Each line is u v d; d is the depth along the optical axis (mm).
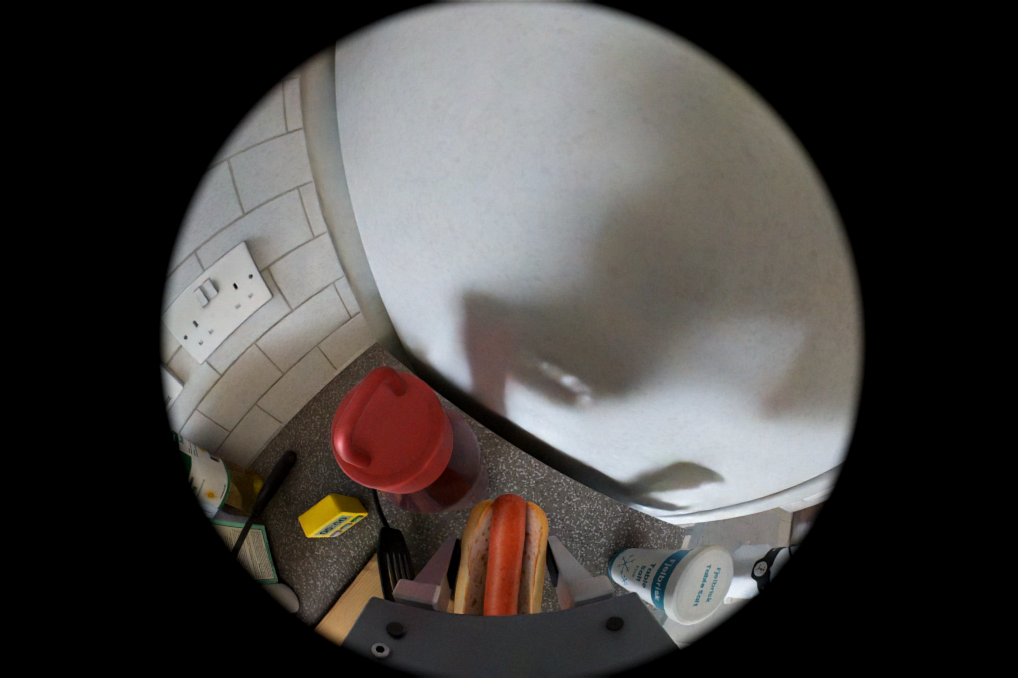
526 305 146
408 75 62
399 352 460
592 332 129
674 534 175
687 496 178
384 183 140
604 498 224
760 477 95
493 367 228
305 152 120
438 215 135
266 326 178
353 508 166
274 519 130
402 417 80
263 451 192
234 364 141
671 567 84
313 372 273
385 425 76
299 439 228
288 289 193
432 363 339
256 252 132
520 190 95
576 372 160
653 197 65
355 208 190
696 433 122
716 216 53
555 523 204
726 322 74
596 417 181
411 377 92
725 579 50
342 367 325
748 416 86
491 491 230
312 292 229
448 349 266
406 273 211
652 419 142
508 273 137
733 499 131
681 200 59
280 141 85
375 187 149
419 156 107
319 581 97
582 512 213
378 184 145
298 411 257
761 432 82
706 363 92
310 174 144
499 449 268
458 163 100
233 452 137
